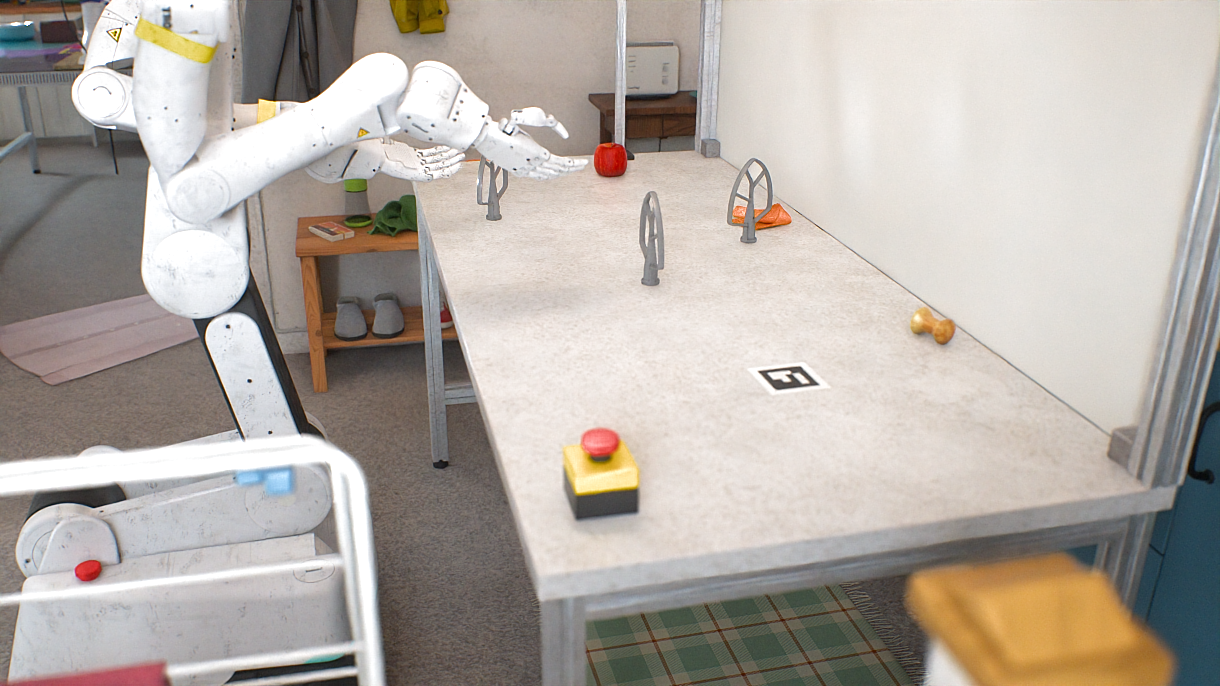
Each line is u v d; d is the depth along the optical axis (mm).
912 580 559
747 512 1165
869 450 1294
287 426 1812
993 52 1500
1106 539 1242
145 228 1597
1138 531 1259
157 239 1604
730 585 1139
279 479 848
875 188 1877
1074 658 498
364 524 866
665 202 2263
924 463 1266
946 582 550
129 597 1686
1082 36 1315
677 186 2381
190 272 1637
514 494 1194
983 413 1386
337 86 1547
